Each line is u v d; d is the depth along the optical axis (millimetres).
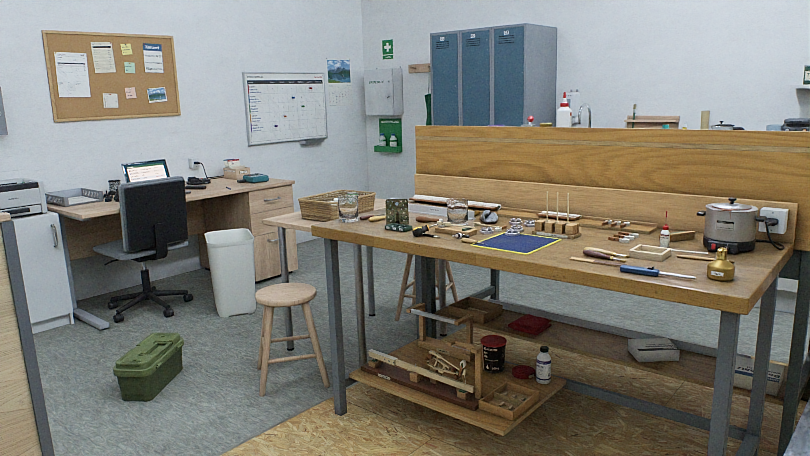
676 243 2014
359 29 6133
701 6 4137
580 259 1842
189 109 4818
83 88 4170
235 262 3832
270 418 2648
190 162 4844
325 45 5817
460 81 4922
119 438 2513
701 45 4183
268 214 4565
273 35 5347
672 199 2194
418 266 2978
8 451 1574
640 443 2368
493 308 3116
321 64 5807
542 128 2519
